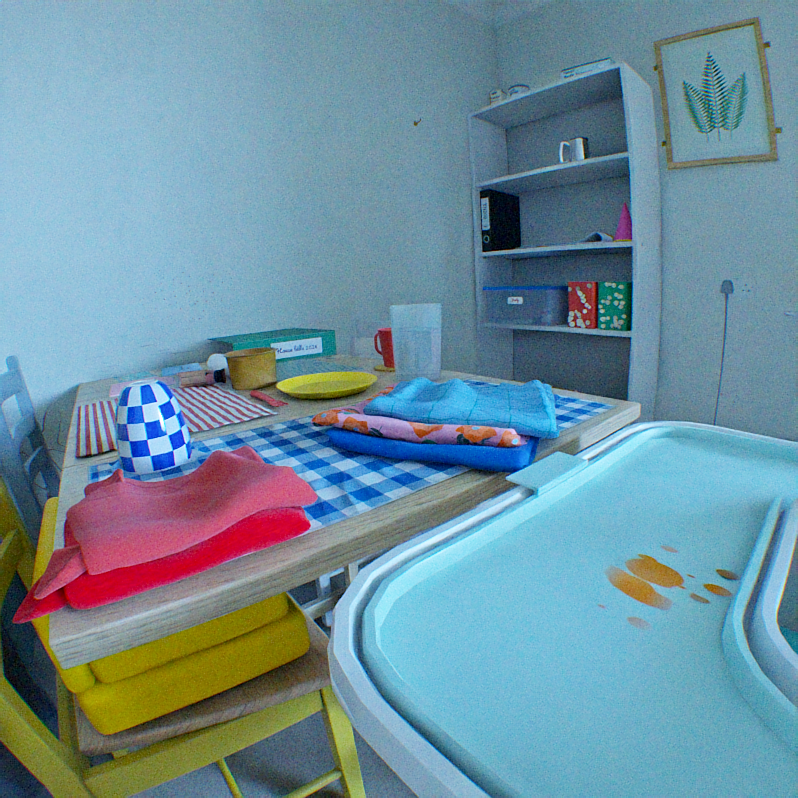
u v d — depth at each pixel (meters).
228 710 0.435
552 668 0.175
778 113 1.057
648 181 1.410
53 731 0.527
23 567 0.529
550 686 0.165
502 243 1.979
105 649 0.210
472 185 1.916
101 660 0.353
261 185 1.351
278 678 0.490
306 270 1.517
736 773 0.103
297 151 1.402
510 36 1.817
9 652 0.502
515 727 0.146
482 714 0.155
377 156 1.606
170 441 0.449
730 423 1.472
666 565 0.238
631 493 0.337
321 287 1.567
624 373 1.791
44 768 0.288
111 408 0.742
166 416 0.447
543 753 0.133
